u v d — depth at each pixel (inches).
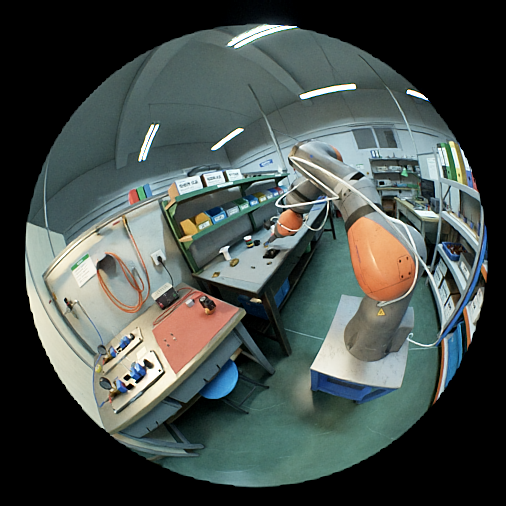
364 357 12.17
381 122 57.31
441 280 19.42
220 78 42.93
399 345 9.75
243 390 30.76
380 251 7.96
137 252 30.19
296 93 67.40
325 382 21.27
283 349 37.45
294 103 96.63
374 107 49.75
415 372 10.66
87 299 17.07
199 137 133.60
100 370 9.92
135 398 7.55
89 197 59.28
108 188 75.01
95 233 19.84
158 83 23.25
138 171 97.13
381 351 10.72
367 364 11.52
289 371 33.39
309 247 74.14
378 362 10.74
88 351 12.98
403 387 10.05
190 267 43.45
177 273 40.02
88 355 11.78
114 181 78.54
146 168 103.41
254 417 21.59
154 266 34.25
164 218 36.02
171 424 14.36
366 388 14.79
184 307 27.03
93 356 13.86
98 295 20.18
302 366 33.51
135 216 28.97
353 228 10.80
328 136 105.02
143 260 31.63
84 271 17.10
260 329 41.74
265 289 26.69
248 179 45.80
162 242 36.06
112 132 38.01
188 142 134.11
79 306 14.36
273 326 33.74
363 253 9.29
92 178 56.38
